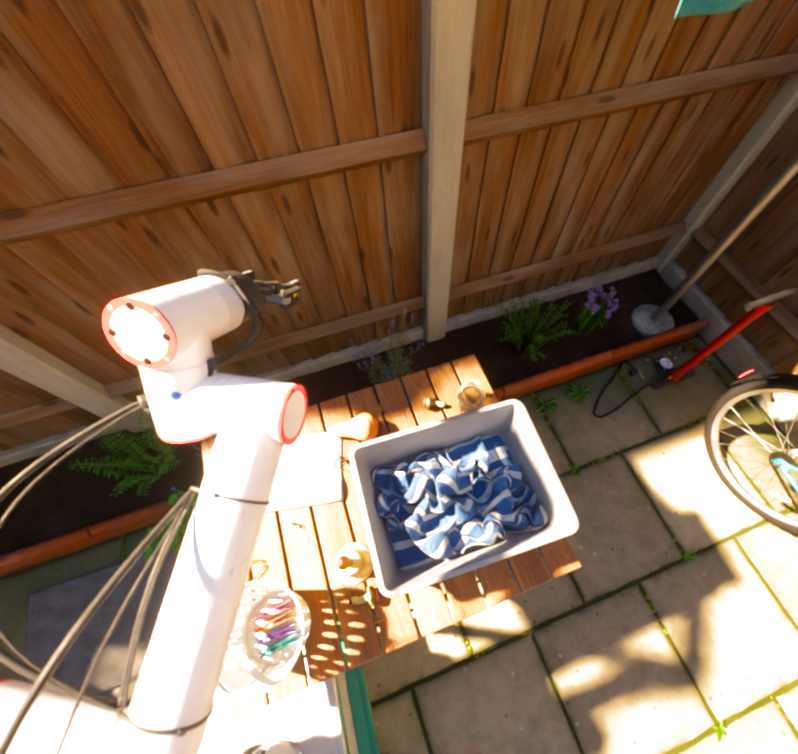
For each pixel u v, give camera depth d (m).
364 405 0.970
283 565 0.797
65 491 1.480
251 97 0.801
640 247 1.866
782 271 1.529
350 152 0.952
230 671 0.647
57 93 0.692
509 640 1.343
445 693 1.268
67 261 0.958
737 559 1.465
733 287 1.735
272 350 1.480
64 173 0.798
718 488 1.592
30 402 1.322
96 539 1.434
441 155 1.010
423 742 1.209
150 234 0.973
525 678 1.288
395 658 1.311
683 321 1.891
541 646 1.331
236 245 1.085
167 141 0.815
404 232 1.261
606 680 1.288
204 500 0.410
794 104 1.316
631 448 1.675
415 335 1.774
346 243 1.215
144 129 0.781
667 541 1.493
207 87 0.763
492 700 1.260
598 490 1.582
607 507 1.551
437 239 1.264
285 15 0.712
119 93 0.721
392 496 0.846
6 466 1.522
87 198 0.845
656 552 1.475
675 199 1.636
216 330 0.466
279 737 0.782
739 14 1.021
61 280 0.988
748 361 1.751
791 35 1.144
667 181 1.510
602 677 1.292
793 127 1.358
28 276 0.955
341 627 0.747
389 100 0.900
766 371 1.689
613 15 0.920
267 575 0.788
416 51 0.841
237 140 0.863
